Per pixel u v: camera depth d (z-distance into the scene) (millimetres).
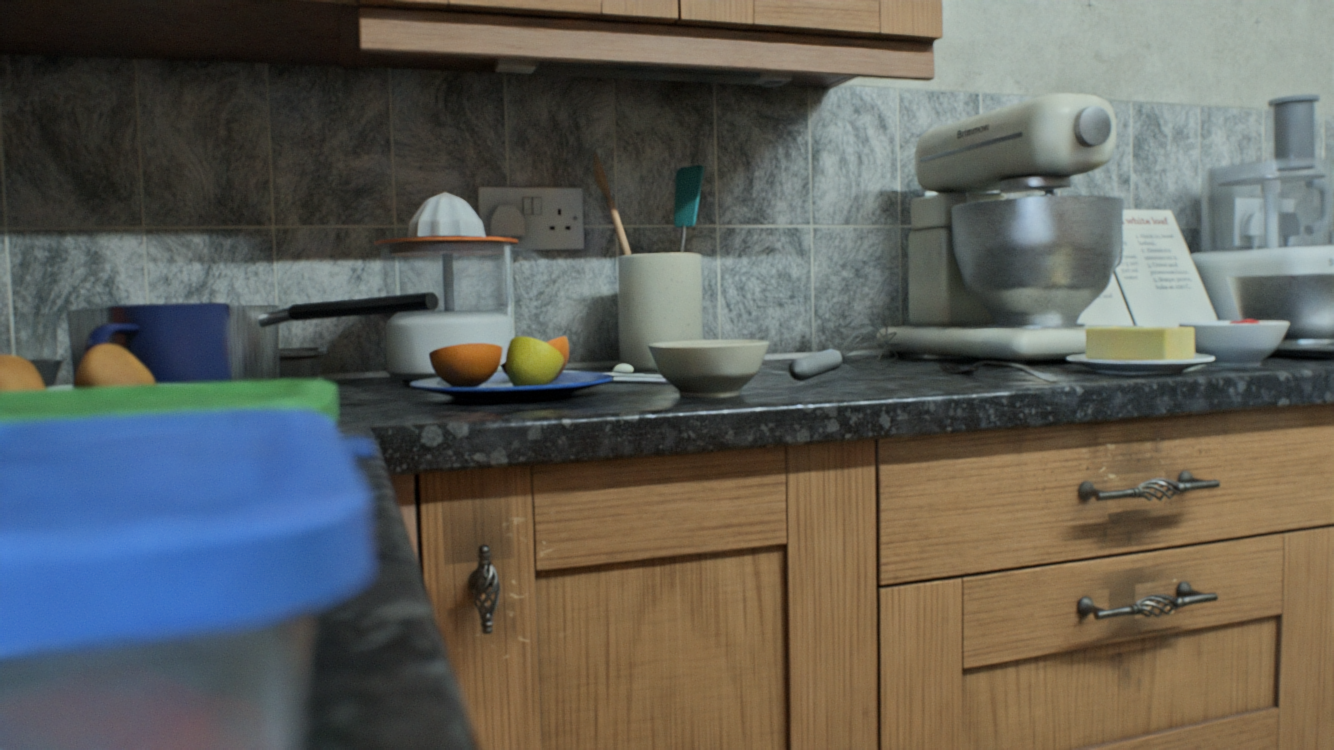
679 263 1287
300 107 1287
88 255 1220
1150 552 1023
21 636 114
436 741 201
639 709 862
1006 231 1215
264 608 126
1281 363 1153
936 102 1581
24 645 114
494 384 1040
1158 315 1553
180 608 120
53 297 1210
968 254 1269
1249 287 1260
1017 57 1624
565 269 1409
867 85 1541
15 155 1188
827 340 1543
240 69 1262
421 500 787
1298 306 1217
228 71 1258
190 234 1255
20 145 1190
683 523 858
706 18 1139
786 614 898
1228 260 1580
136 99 1228
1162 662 1043
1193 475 1033
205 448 219
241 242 1274
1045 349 1185
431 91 1338
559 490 822
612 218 1346
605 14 1104
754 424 847
